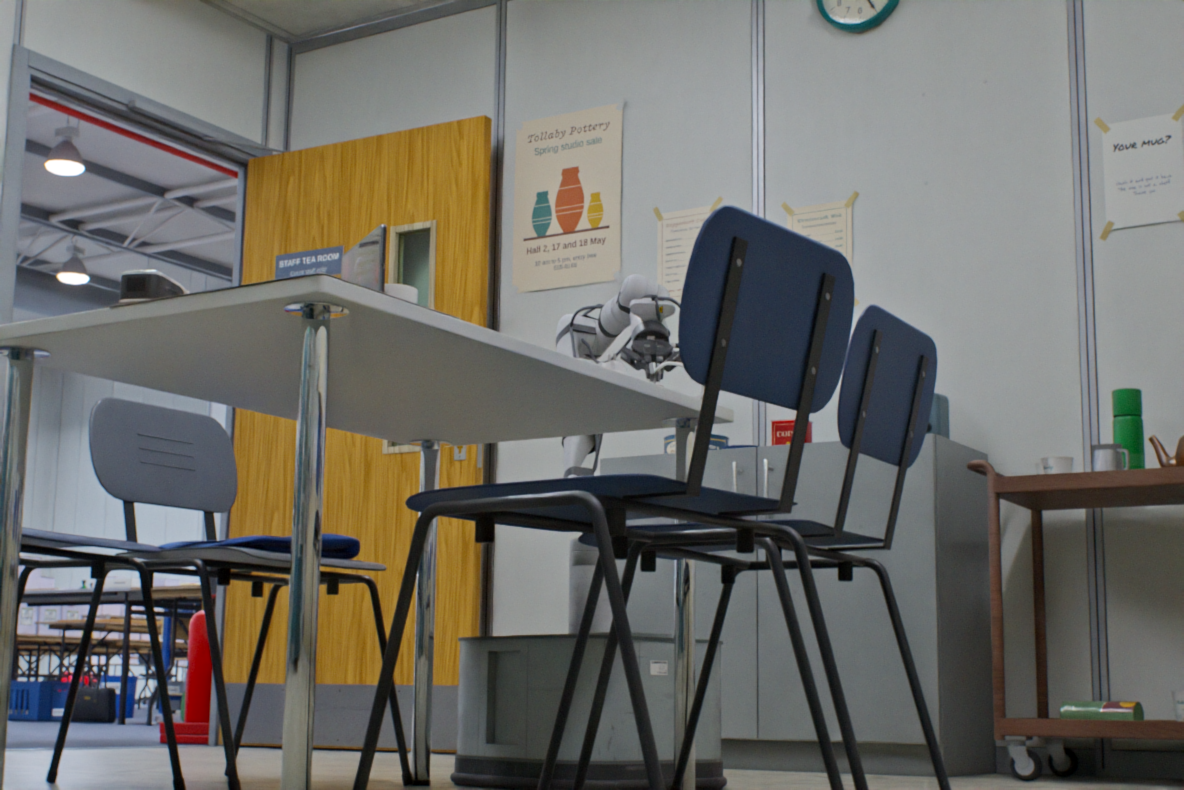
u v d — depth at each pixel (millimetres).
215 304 2332
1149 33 4577
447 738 5274
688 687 3101
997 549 4102
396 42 6051
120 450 3488
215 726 5800
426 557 3467
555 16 5682
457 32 5904
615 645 2563
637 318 3364
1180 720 4093
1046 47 4729
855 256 4946
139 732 7662
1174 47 4534
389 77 6043
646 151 5399
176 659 26126
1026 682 4483
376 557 5523
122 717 9403
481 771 3344
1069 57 4685
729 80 5273
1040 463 4364
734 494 2205
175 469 3597
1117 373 4481
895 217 4896
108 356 2680
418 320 2404
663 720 3293
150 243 33421
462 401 3039
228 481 3716
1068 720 3950
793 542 2388
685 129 5332
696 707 3043
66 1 5444
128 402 3549
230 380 2869
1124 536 4405
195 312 2362
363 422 3288
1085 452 4490
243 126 6105
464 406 3091
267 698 5655
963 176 4803
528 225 5598
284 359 2683
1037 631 4405
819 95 5093
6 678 2549
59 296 31407
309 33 6242
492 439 3480
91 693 9903
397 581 5466
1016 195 4709
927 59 4920
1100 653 4388
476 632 5320
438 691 5319
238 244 6102
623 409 3098
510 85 5740
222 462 3719
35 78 5327
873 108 4989
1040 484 4071
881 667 4258
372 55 6104
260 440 5851
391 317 2375
